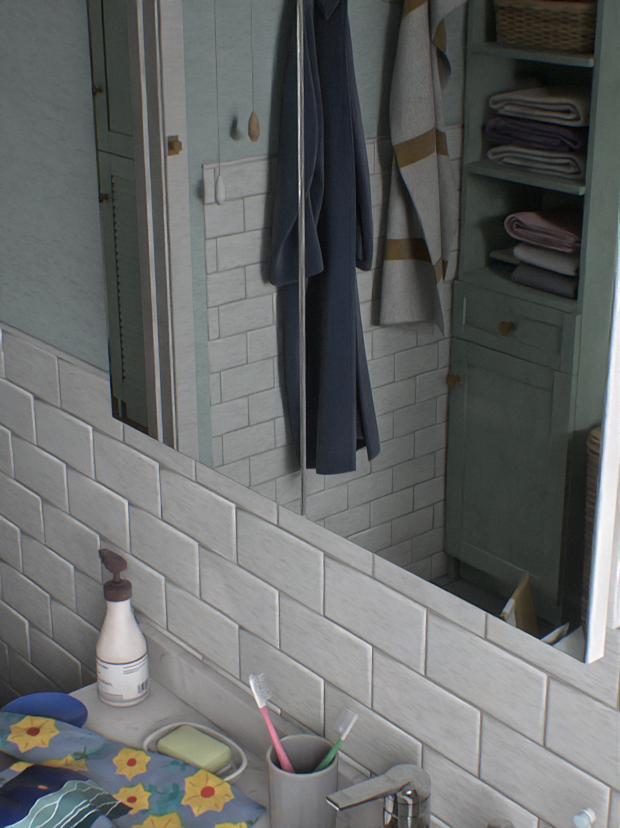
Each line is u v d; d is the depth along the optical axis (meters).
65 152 1.646
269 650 1.547
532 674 1.219
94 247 1.646
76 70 1.582
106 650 1.658
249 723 1.582
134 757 1.551
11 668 2.144
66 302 1.733
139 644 1.668
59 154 1.658
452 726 1.325
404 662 1.359
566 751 1.208
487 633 1.252
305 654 1.492
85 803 1.425
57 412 1.814
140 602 1.760
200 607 1.645
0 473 2.003
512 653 1.236
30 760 1.551
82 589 1.882
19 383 1.882
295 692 1.526
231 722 1.614
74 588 1.905
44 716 1.657
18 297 1.833
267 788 1.532
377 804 1.420
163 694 1.709
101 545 1.807
